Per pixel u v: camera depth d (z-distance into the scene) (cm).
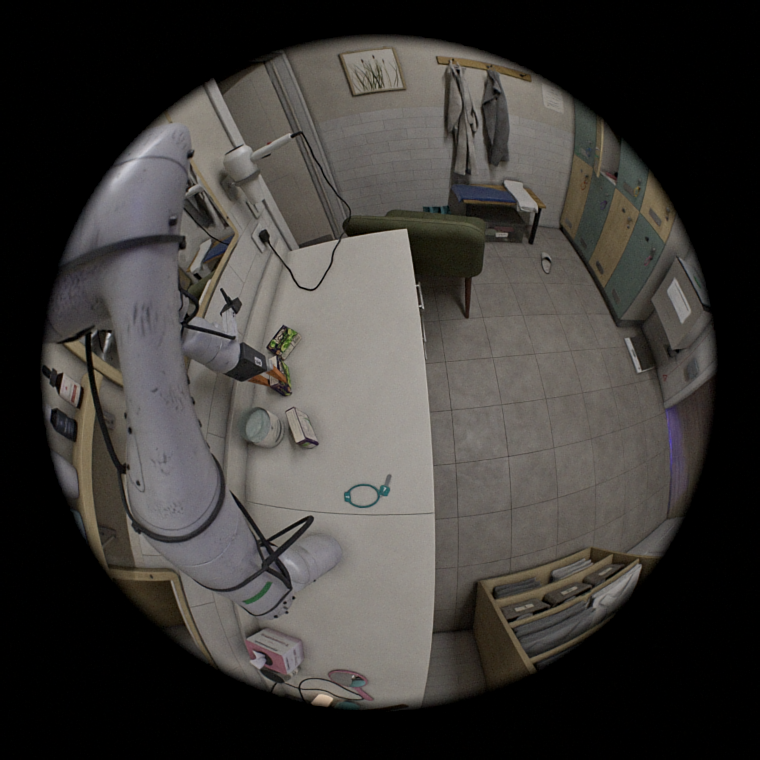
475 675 34.9
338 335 72.6
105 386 24.0
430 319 169.1
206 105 25.5
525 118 90.3
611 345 134.8
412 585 43.3
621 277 115.0
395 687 25.0
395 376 64.5
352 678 28.2
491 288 171.1
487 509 116.7
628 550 70.9
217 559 11.4
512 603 64.9
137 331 5.7
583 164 98.7
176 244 7.3
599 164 70.7
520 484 118.0
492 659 36.9
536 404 133.6
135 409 6.8
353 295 77.7
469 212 163.9
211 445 51.5
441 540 114.6
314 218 185.4
